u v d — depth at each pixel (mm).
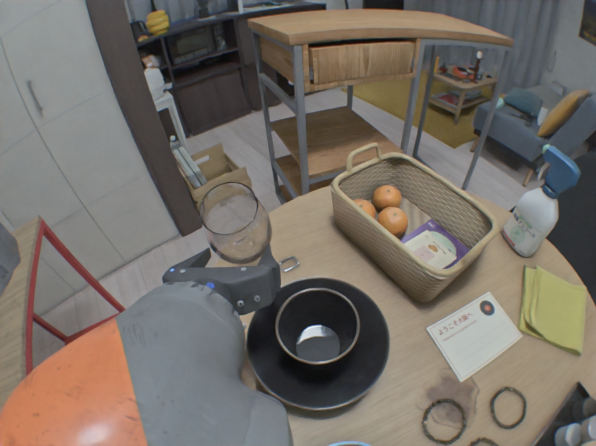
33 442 68
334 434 342
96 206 1144
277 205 1670
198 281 263
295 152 1170
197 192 1454
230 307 223
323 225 573
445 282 395
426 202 556
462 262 382
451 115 2313
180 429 104
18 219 903
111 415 92
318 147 1187
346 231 538
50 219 1019
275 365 372
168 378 119
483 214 453
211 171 1815
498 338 402
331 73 792
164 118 2091
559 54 2000
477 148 1355
